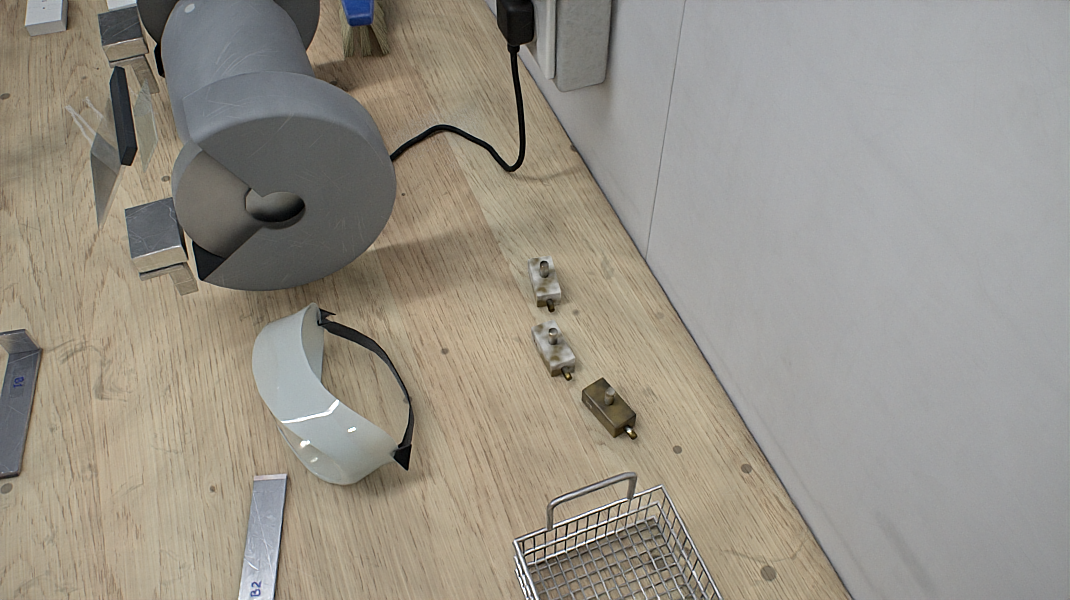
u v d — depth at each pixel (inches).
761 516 25.36
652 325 29.59
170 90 28.23
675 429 27.14
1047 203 13.79
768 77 20.34
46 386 28.21
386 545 24.88
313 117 24.10
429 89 37.31
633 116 28.71
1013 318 15.23
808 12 18.16
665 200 28.27
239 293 30.53
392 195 27.47
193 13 28.56
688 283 28.51
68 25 40.26
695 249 27.17
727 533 25.05
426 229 32.35
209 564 24.56
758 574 24.31
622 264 31.26
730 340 26.72
